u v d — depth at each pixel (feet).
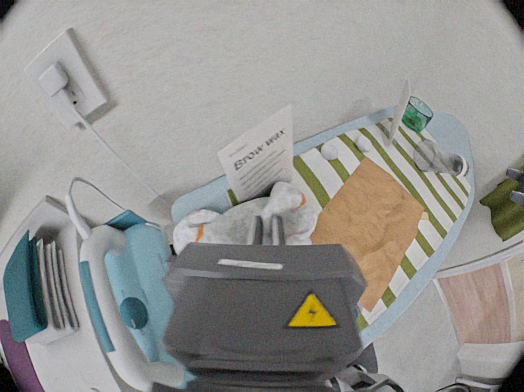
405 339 2.379
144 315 0.522
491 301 1.887
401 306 0.648
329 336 0.174
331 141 1.128
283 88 1.083
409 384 1.680
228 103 0.995
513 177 0.466
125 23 0.379
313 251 0.313
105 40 0.384
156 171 1.119
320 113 1.481
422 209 0.866
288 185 0.687
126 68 0.540
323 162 1.055
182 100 0.832
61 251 0.748
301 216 0.768
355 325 0.182
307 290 0.245
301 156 1.079
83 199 0.892
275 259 0.299
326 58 0.992
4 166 0.308
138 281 0.605
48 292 0.488
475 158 1.394
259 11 0.593
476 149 1.331
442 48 1.099
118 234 0.649
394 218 0.835
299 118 1.413
